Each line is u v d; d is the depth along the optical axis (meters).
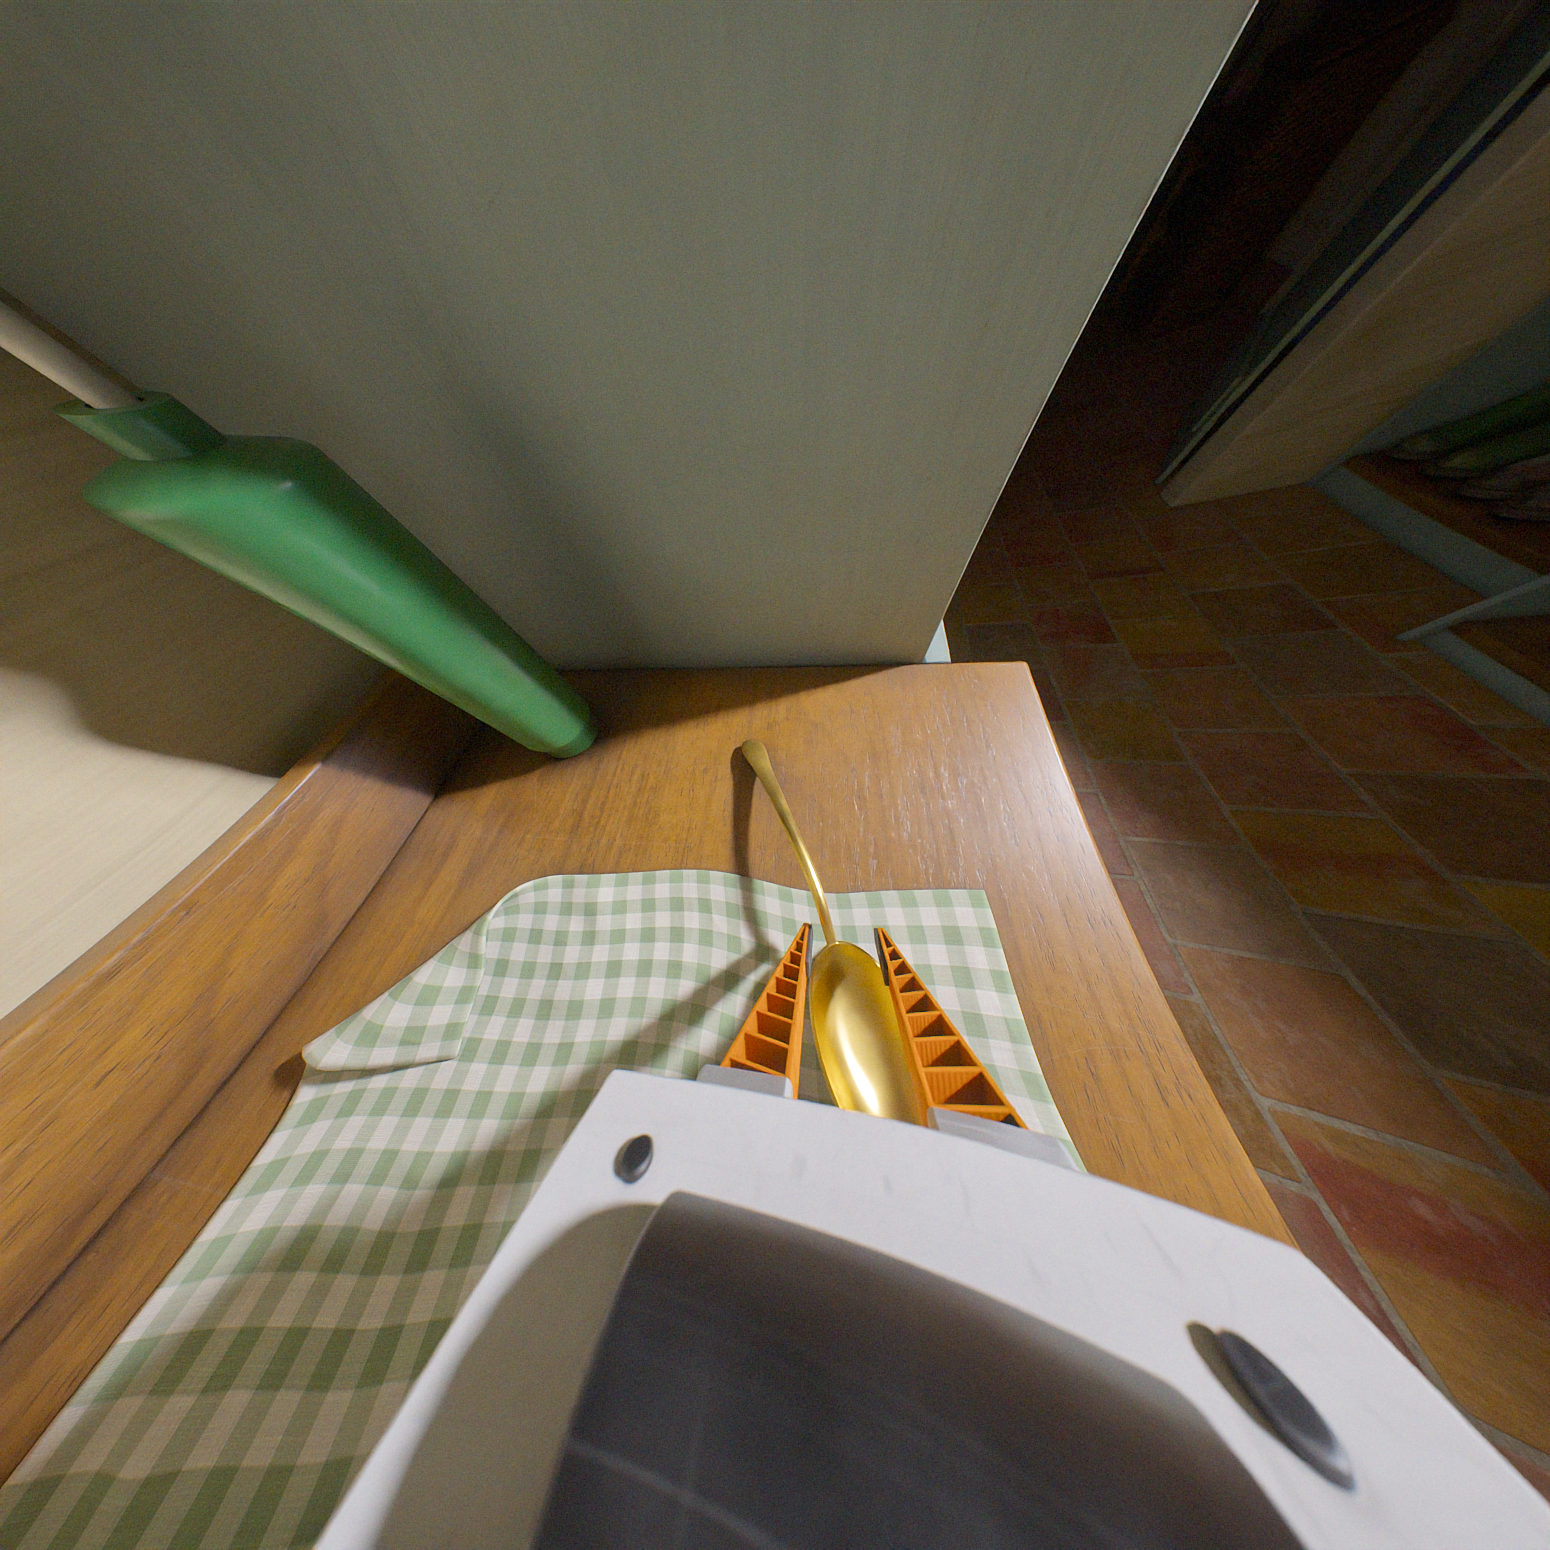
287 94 0.124
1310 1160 0.715
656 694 0.308
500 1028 0.198
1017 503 1.772
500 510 0.210
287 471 0.130
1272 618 1.245
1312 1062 0.764
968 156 0.112
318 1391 0.156
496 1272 0.060
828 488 0.179
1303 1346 0.053
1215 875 0.915
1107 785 1.048
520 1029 0.196
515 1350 0.053
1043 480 1.824
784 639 0.277
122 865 0.196
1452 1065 0.758
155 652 0.200
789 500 0.186
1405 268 1.160
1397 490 1.333
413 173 0.127
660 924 0.211
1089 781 1.060
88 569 0.189
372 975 0.224
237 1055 0.211
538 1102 0.180
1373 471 1.382
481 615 0.188
